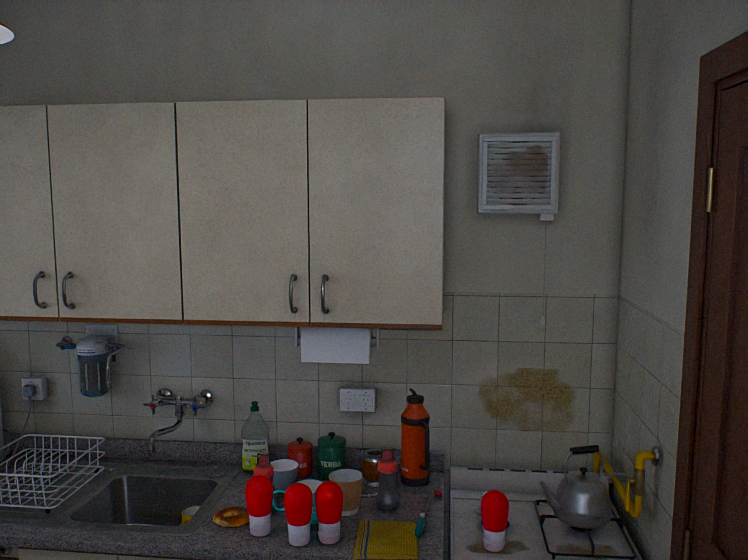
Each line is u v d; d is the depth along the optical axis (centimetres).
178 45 223.3
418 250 193.4
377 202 192.9
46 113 200.5
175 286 202.8
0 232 206.8
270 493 185.5
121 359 240.0
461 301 224.0
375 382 230.8
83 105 198.7
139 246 202.4
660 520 172.0
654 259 180.5
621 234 215.1
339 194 193.8
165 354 237.9
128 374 240.4
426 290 194.6
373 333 228.7
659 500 173.1
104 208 202.1
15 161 203.3
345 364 231.2
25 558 189.3
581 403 224.0
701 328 145.9
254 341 233.7
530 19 210.2
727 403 135.1
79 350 228.9
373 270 195.5
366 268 195.7
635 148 200.0
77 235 204.1
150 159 198.6
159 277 203.0
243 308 201.3
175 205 199.5
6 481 216.6
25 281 207.9
